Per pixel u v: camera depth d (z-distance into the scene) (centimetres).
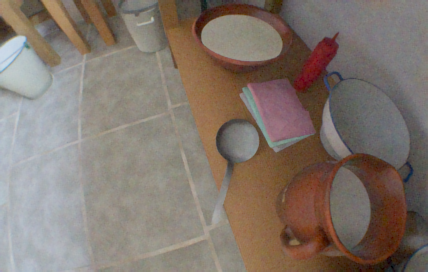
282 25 48.0
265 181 39.8
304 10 58.4
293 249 18.5
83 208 54.6
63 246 48.5
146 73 79.3
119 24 95.8
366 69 44.1
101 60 82.7
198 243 52.6
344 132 43.5
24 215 50.8
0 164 57.8
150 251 50.9
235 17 51.7
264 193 38.7
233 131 42.5
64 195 55.7
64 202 54.7
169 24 58.6
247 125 41.8
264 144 43.5
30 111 69.4
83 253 48.5
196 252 51.5
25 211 51.5
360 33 41.6
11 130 64.9
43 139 64.0
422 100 30.9
